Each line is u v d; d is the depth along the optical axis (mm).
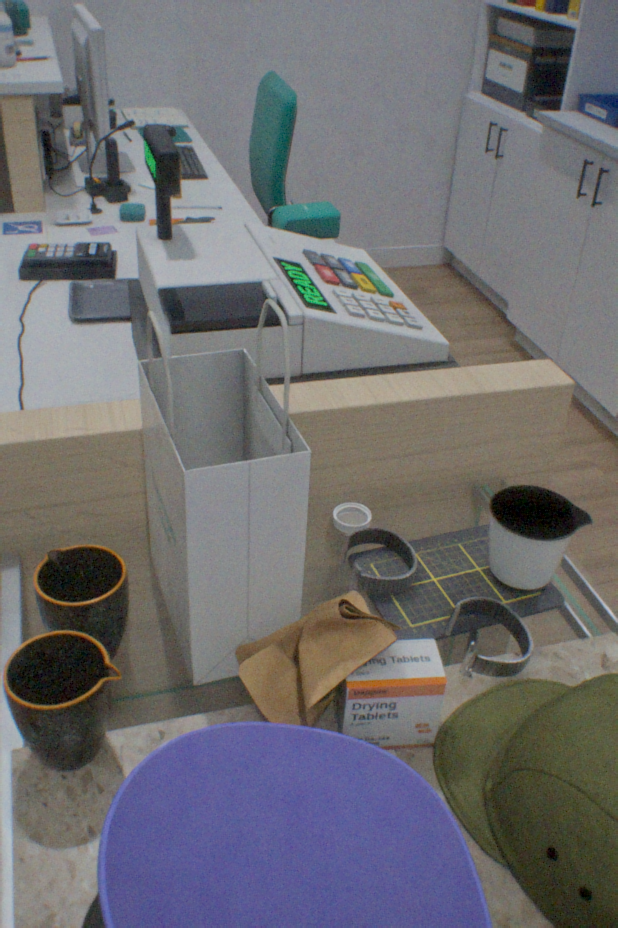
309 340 1030
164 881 478
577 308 2947
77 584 733
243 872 503
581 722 561
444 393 924
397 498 983
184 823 513
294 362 1041
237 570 656
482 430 962
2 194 3434
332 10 3398
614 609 2194
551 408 973
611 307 2761
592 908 517
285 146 2565
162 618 983
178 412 759
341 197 3854
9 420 834
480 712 690
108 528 891
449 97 3734
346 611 635
